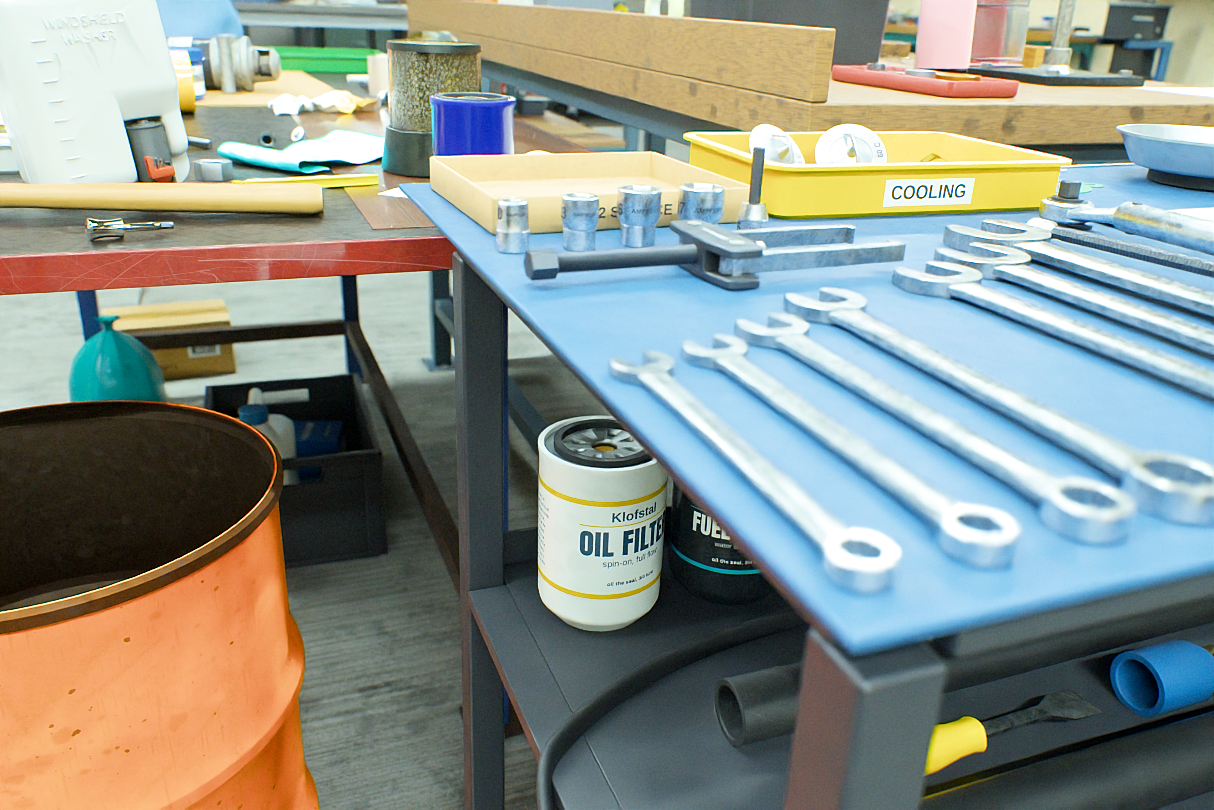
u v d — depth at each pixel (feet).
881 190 2.112
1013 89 3.196
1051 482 0.888
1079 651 2.280
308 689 4.834
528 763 4.430
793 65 2.850
